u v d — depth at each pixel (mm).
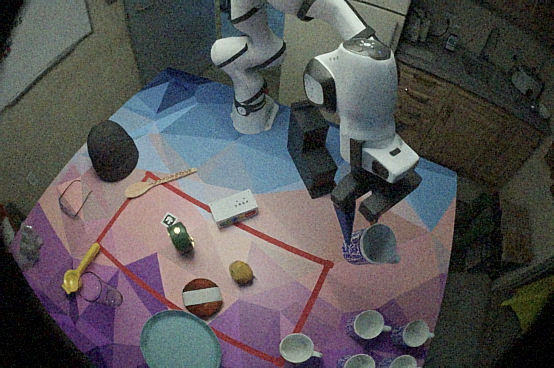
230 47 823
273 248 797
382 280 741
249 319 643
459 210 1861
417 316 654
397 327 616
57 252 646
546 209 1125
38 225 686
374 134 374
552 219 1024
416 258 790
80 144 1629
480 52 1673
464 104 1570
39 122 1187
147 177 914
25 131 1078
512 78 1573
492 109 1479
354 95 353
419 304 681
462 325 1242
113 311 577
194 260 743
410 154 379
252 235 820
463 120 1655
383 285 730
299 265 767
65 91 1347
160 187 895
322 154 904
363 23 471
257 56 845
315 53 1669
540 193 1251
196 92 1242
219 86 1280
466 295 1391
